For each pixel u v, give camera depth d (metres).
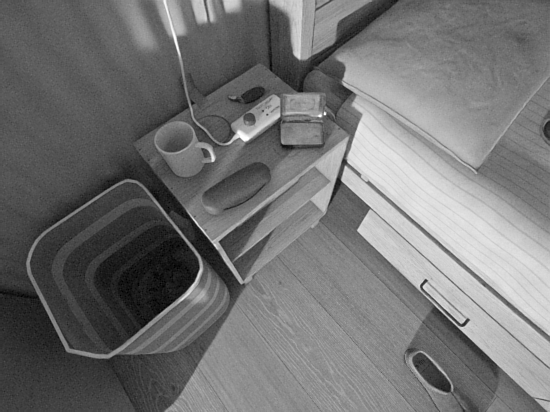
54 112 0.606
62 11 0.513
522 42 0.648
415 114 0.642
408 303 1.080
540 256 0.587
